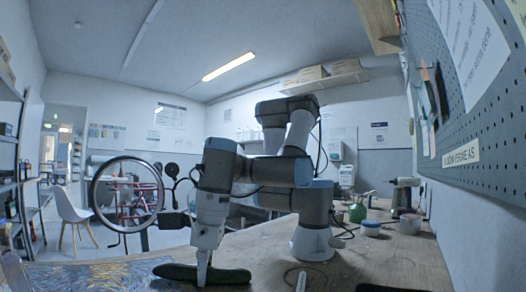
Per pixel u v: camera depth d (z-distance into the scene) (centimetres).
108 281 23.8
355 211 69.8
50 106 334.7
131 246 193.4
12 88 52.4
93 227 219.9
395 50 114.6
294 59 240.1
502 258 6.5
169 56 226.9
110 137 278.6
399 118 171.2
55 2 70.7
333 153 213.8
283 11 148.6
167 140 367.1
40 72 149.0
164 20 152.8
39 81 154.8
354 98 208.6
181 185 389.5
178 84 326.2
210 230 28.9
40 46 115.6
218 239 29.4
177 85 330.5
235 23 169.2
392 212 75.2
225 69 267.4
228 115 370.5
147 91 330.4
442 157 37.2
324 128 236.1
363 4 78.2
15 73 78.8
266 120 50.5
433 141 48.7
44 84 174.3
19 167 82.3
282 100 48.6
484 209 14.2
